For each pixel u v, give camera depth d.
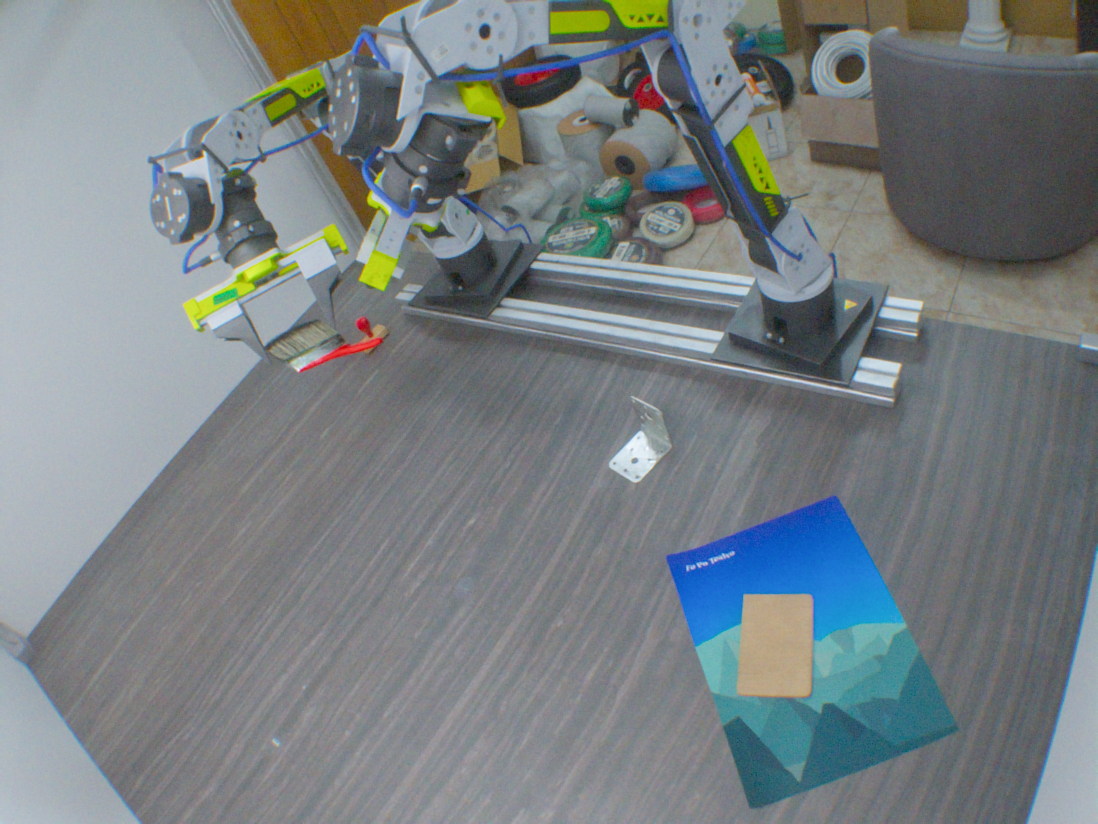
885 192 2.287
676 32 0.598
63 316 1.103
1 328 1.021
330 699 0.865
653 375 1.045
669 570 0.834
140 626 1.059
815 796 0.621
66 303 1.103
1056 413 0.781
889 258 2.248
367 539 1.021
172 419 1.309
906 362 0.908
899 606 0.711
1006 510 0.732
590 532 0.905
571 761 0.723
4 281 1.010
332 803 0.771
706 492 0.886
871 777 0.614
